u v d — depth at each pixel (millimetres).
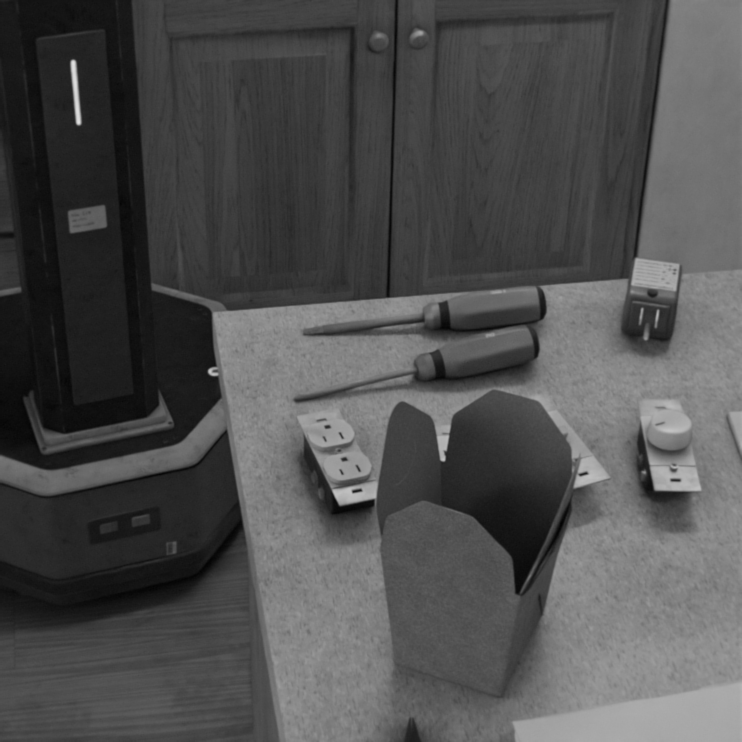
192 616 2439
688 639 1142
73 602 2406
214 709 2300
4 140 2121
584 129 2722
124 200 2145
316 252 2768
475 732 1073
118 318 2239
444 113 2664
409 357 1391
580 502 1251
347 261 2796
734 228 2901
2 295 2617
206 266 2750
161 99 2562
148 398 2338
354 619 1151
